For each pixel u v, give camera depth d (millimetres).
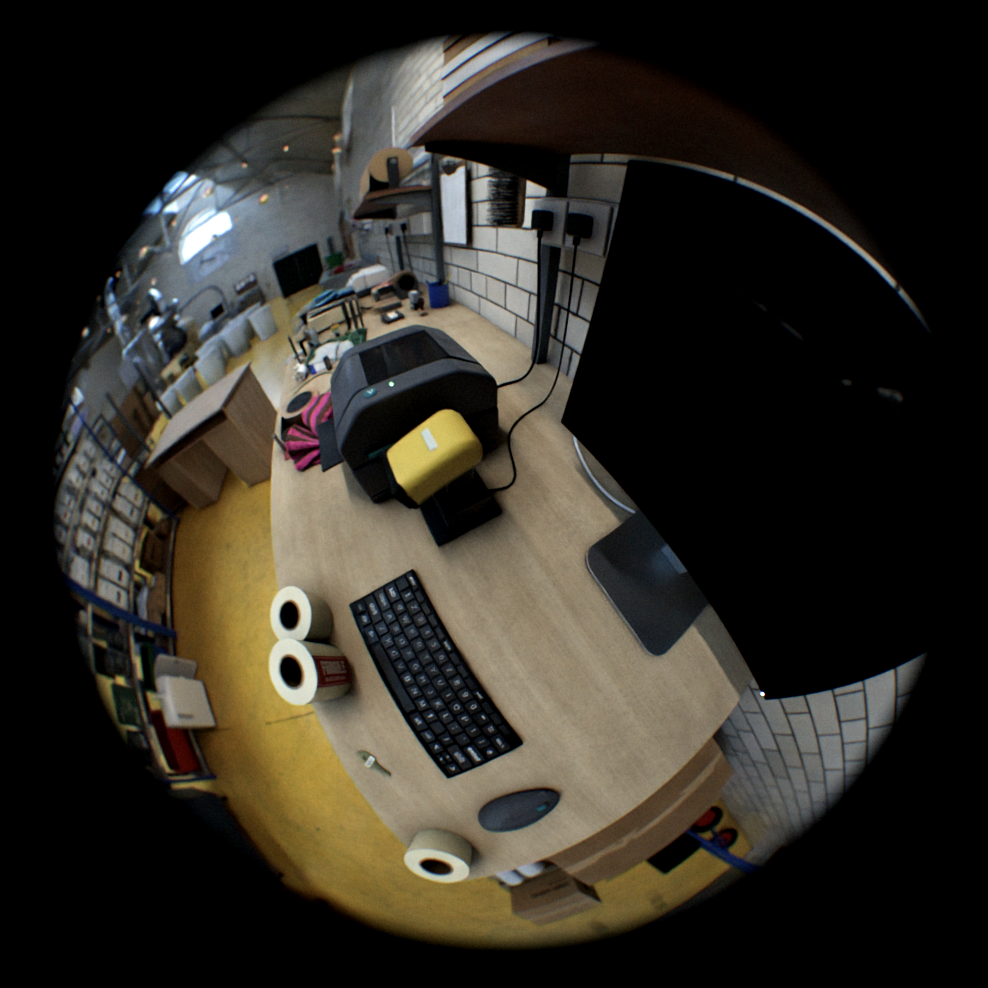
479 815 154
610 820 143
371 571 346
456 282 853
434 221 634
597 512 408
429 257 932
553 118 71
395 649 285
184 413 892
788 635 134
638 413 254
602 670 282
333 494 412
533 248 457
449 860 84
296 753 593
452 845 110
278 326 3629
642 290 177
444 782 191
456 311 839
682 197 84
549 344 615
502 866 96
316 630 259
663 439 238
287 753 572
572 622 318
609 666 284
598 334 250
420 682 264
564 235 286
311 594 291
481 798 180
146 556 660
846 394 59
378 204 597
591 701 259
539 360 618
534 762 214
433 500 400
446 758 210
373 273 982
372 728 225
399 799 164
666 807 272
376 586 334
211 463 1310
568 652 297
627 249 161
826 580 97
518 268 541
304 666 196
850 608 66
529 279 535
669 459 241
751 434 150
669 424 225
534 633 311
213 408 846
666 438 234
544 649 300
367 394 273
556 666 287
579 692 267
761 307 95
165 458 823
